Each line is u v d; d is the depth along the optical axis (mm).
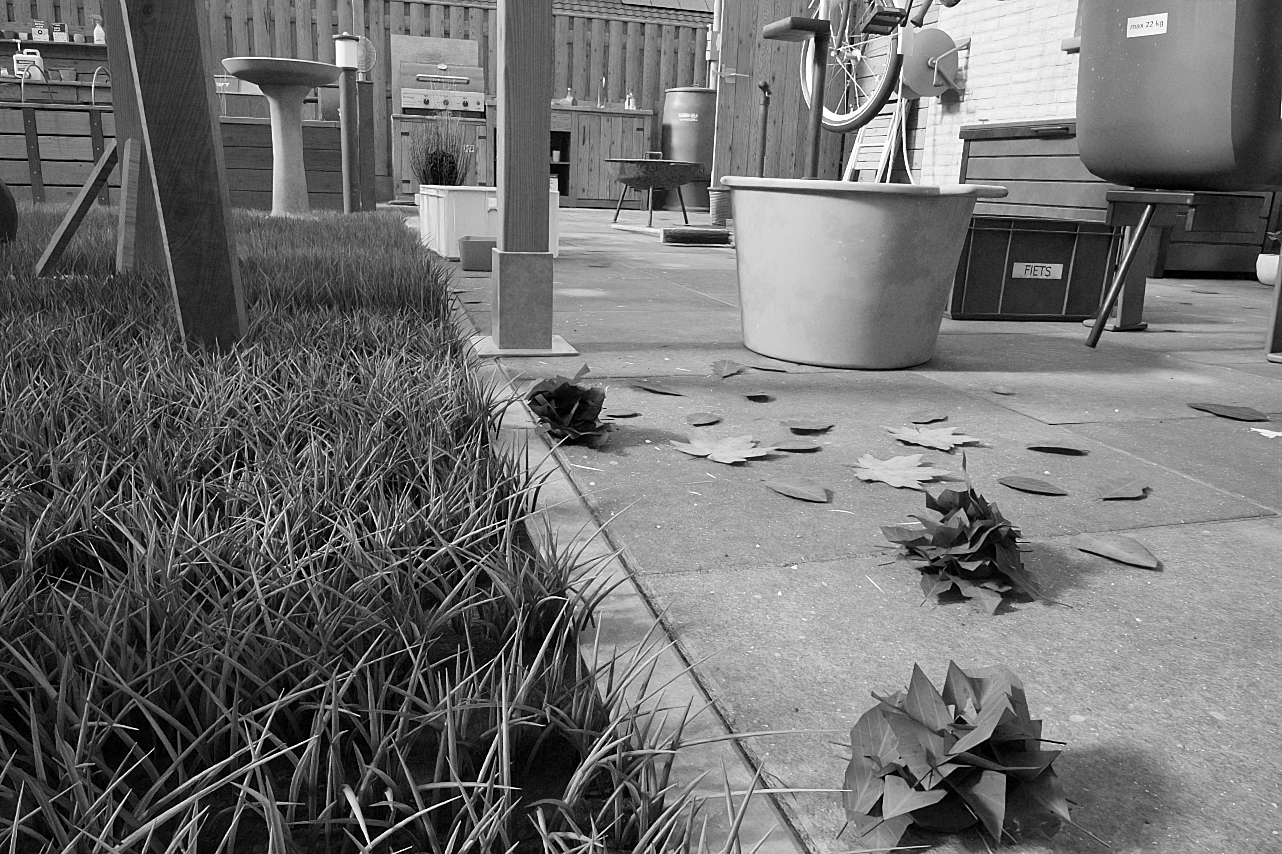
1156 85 1407
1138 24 1408
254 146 5106
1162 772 401
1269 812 375
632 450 862
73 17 7221
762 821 362
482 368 1198
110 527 615
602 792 374
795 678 470
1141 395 1204
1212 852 350
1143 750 417
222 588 531
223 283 1042
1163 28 1373
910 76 5055
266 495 558
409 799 367
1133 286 1770
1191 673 488
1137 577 613
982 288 1848
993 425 1011
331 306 1439
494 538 638
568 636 502
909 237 1214
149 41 870
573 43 8412
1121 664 496
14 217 2048
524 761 395
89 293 1274
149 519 576
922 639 517
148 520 575
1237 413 1101
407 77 7531
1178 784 392
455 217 2636
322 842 340
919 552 585
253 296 1382
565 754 401
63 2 7172
